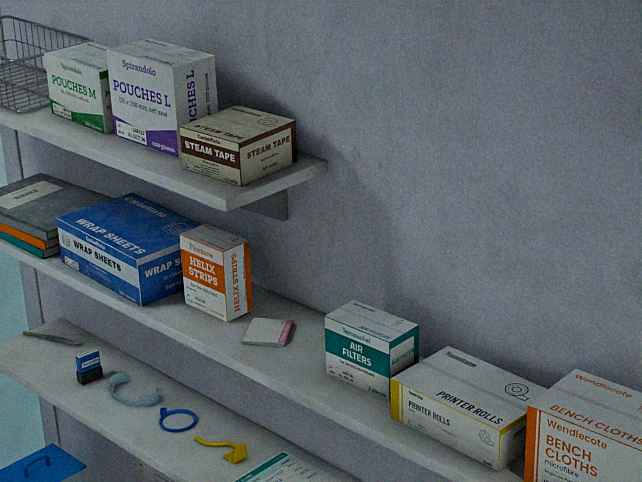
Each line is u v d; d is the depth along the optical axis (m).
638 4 1.493
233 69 2.072
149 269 2.130
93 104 2.110
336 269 2.047
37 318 2.841
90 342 2.658
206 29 2.088
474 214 1.790
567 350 1.747
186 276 2.123
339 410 1.826
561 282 1.715
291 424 2.277
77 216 2.283
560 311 1.733
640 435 1.530
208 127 1.918
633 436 1.529
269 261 2.168
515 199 1.726
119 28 2.265
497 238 1.773
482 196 1.768
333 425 2.188
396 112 1.836
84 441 2.885
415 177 1.851
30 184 2.533
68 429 2.924
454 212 1.817
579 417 1.571
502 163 1.722
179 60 1.970
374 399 1.850
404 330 1.832
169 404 2.423
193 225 2.230
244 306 2.104
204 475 2.204
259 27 1.992
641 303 1.630
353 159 1.934
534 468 1.629
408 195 1.873
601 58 1.554
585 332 1.713
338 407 1.833
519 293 1.777
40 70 2.456
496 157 1.727
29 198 2.465
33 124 2.173
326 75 1.917
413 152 1.837
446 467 1.689
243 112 1.979
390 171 1.884
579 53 1.575
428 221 1.861
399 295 1.958
